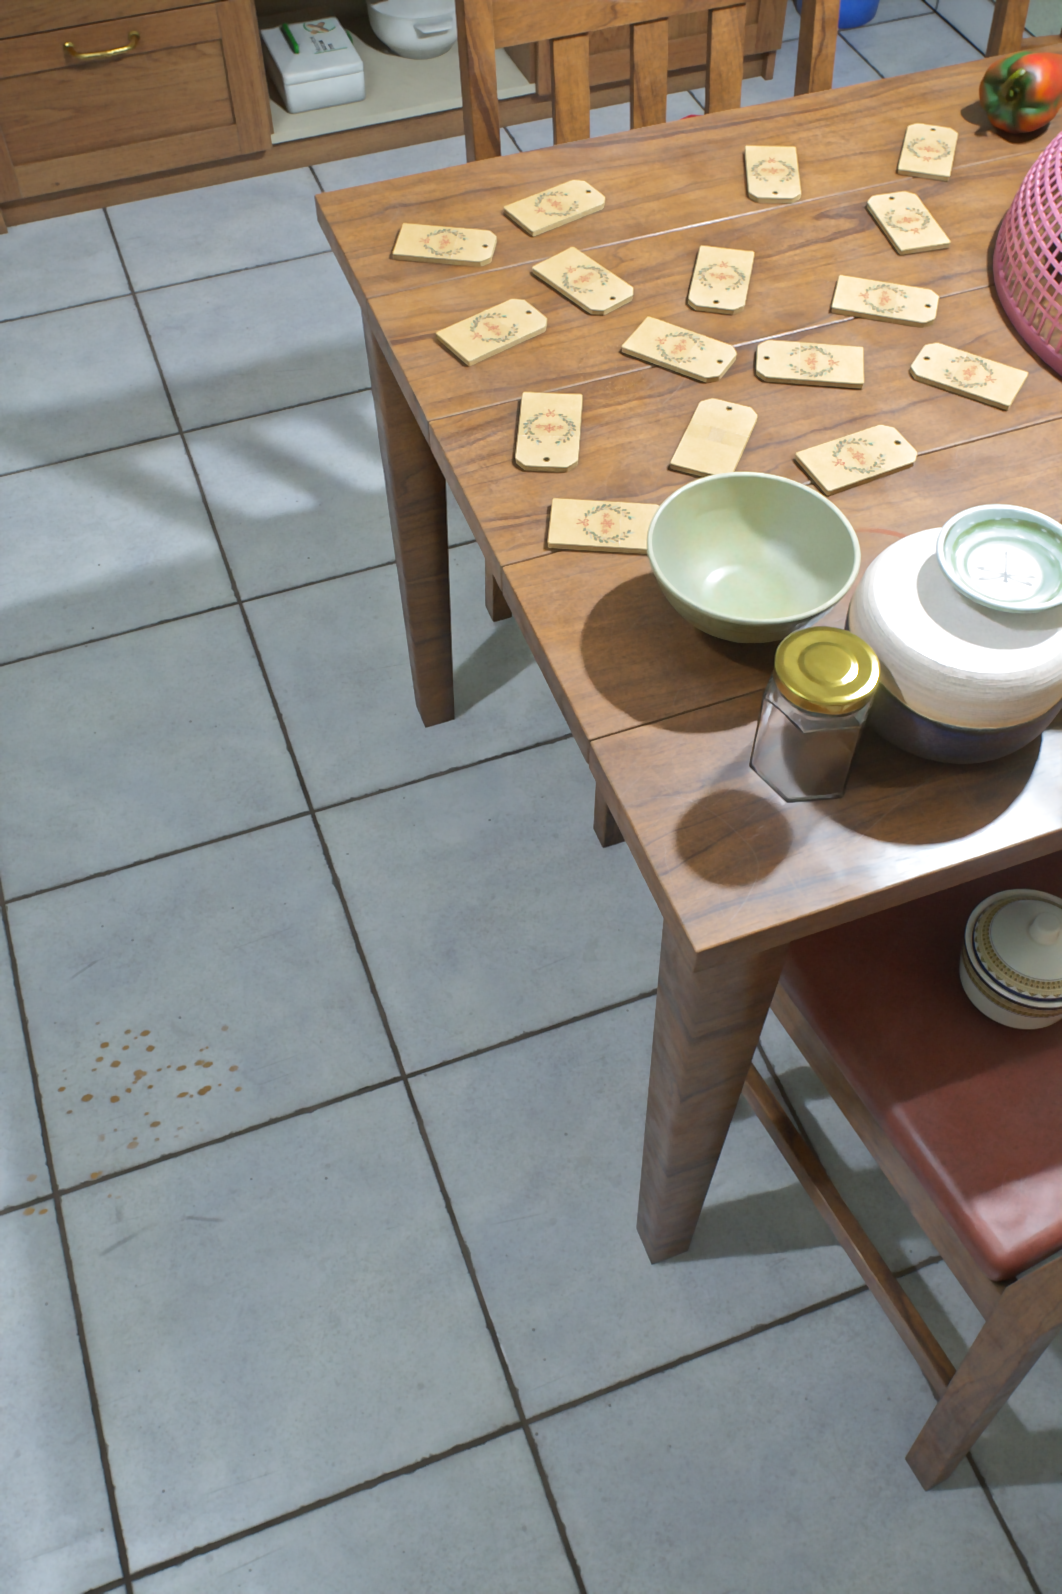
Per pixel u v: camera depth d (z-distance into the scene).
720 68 1.565
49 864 1.836
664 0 1.489
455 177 1.414
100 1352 1.482
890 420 1.198
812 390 1.221
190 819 1.877
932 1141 1.129
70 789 1.906
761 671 1.036
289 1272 1.530
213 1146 1.614
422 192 1.398
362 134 2.776
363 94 2.751
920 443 1.181
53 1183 1.590
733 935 0.907
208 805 1.891
